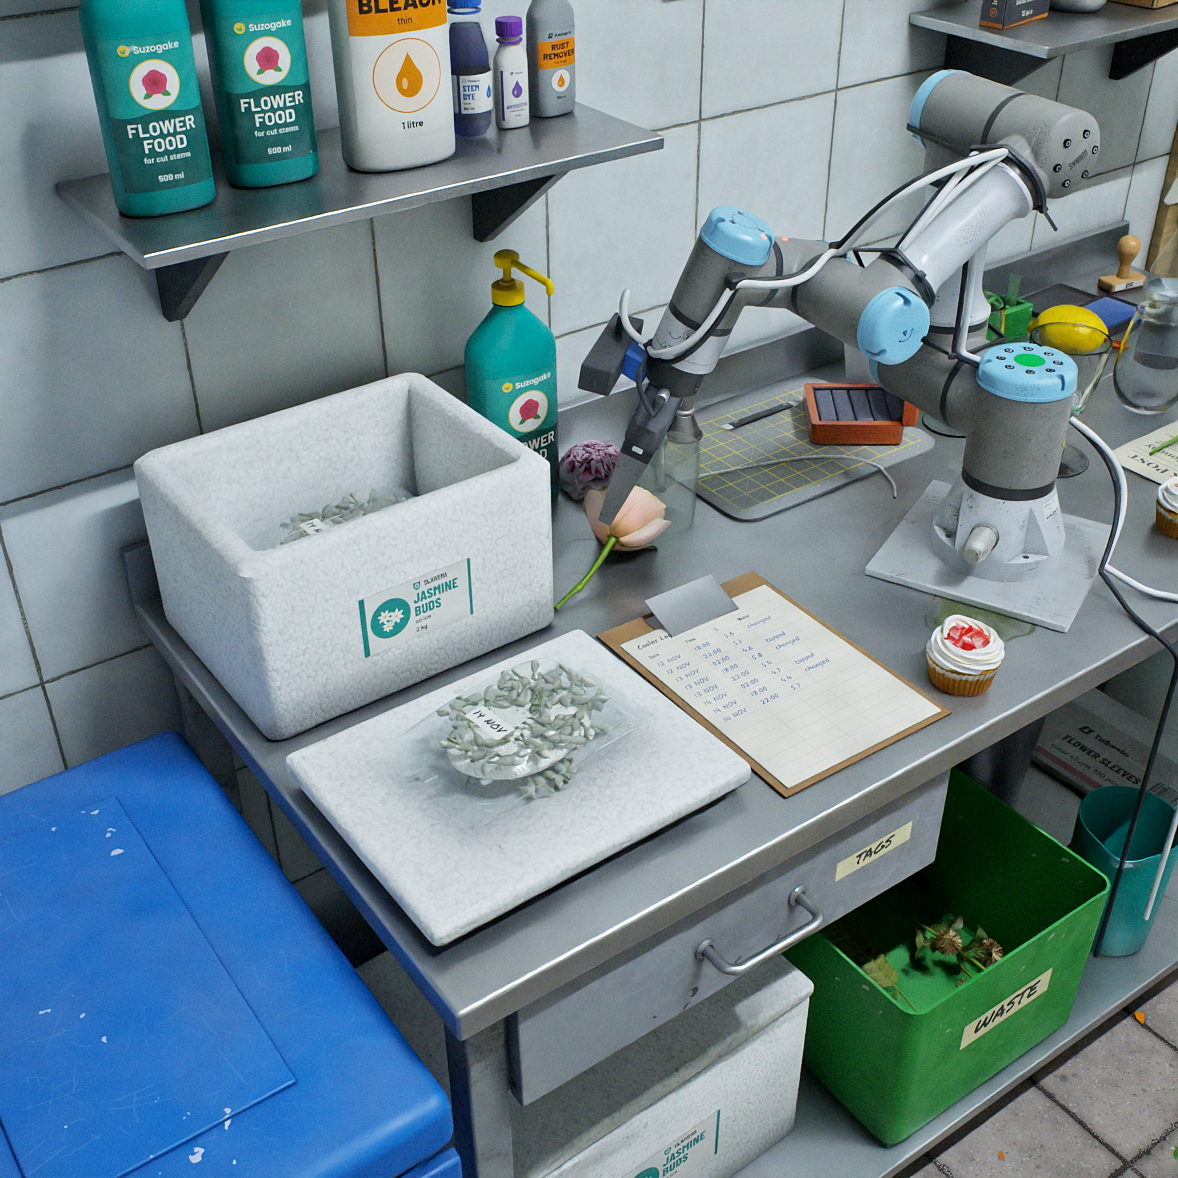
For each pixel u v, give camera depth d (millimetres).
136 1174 939
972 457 1368
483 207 1399
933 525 1439
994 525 1372
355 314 1398
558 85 1297
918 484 1566
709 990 1191
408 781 1129
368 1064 1009
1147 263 2153
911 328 1199
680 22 1462
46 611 1352
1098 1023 1838
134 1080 996
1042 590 1378
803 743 1204
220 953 1094
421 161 1191
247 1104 979
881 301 1187
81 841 1191
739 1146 1622
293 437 1337
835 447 1630
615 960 1087
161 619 1369
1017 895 1830
